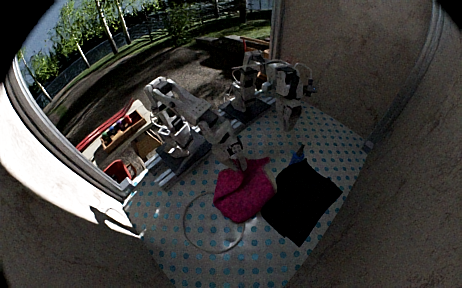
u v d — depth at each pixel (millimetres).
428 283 52
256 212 437
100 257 199
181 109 296
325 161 550
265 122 642
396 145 297
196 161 533
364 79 440
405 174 192
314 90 358
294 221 443
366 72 415
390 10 174
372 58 360
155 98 310
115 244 276
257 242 424
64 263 110
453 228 55
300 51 540
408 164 196
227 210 432
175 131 413
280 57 626
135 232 418
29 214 82
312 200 461
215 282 373
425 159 147
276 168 536
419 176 147
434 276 51
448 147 95
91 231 224
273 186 422
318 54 498
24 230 61
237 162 426
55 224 134
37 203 109
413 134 221
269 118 654
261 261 399
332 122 652
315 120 654
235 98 629
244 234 435
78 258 145
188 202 480
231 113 603
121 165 1266
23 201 76
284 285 367
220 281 374
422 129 186
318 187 489
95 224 252
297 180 512
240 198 453
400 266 98
